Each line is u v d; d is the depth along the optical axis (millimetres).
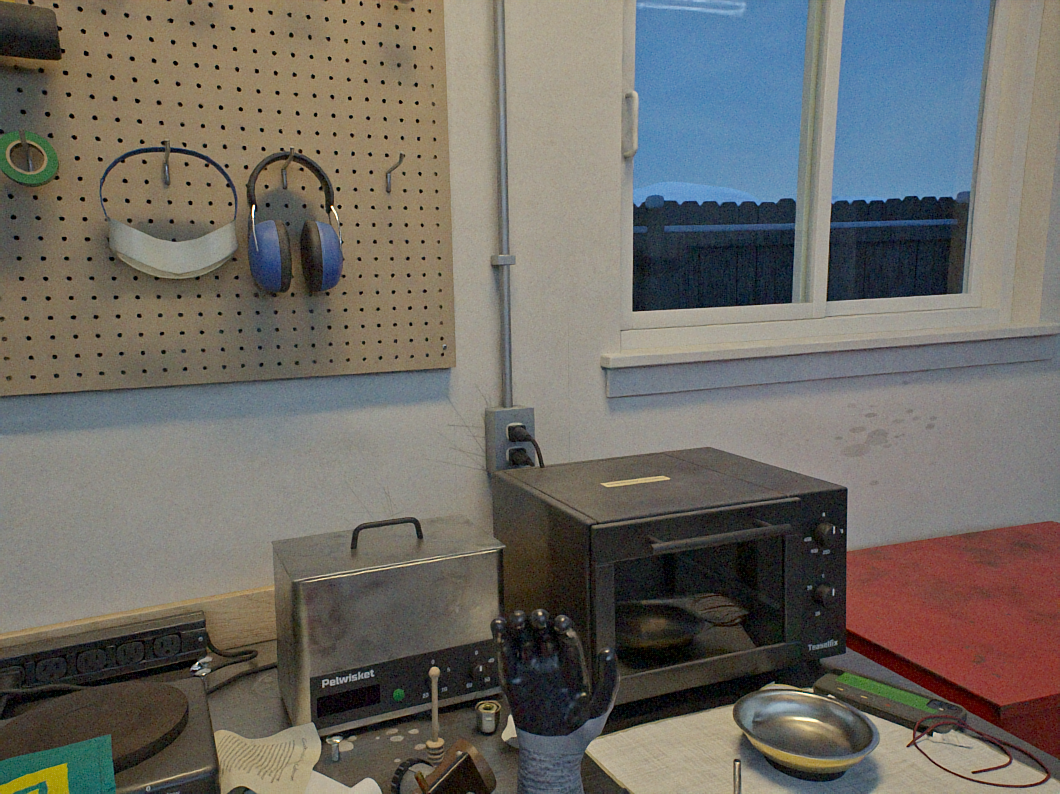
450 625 1125
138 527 1303
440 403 1460
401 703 1110
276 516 1377
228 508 1348
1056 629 1406
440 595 1114
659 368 1606
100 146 1206
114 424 1274
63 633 1263
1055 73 1920
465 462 1490
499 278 1456
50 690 1256
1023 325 1936
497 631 892
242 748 1058
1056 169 1931
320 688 1066
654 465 1373
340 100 1317
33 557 1258
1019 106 1951
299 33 1285
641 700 1163
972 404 1932
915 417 1876
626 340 1655
